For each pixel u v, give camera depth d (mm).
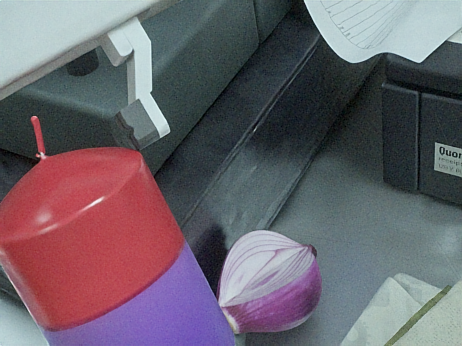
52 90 501
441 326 529
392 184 643
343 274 596
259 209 605
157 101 510
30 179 307
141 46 322
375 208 637
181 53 520
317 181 667
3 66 299
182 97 535
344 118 717
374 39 626
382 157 675
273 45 619
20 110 522
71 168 304
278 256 562
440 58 553
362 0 657
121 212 296
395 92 575
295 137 629
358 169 670
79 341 306
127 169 304
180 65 522
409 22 588
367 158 677
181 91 532
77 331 304
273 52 613
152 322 306
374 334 535
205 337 323
